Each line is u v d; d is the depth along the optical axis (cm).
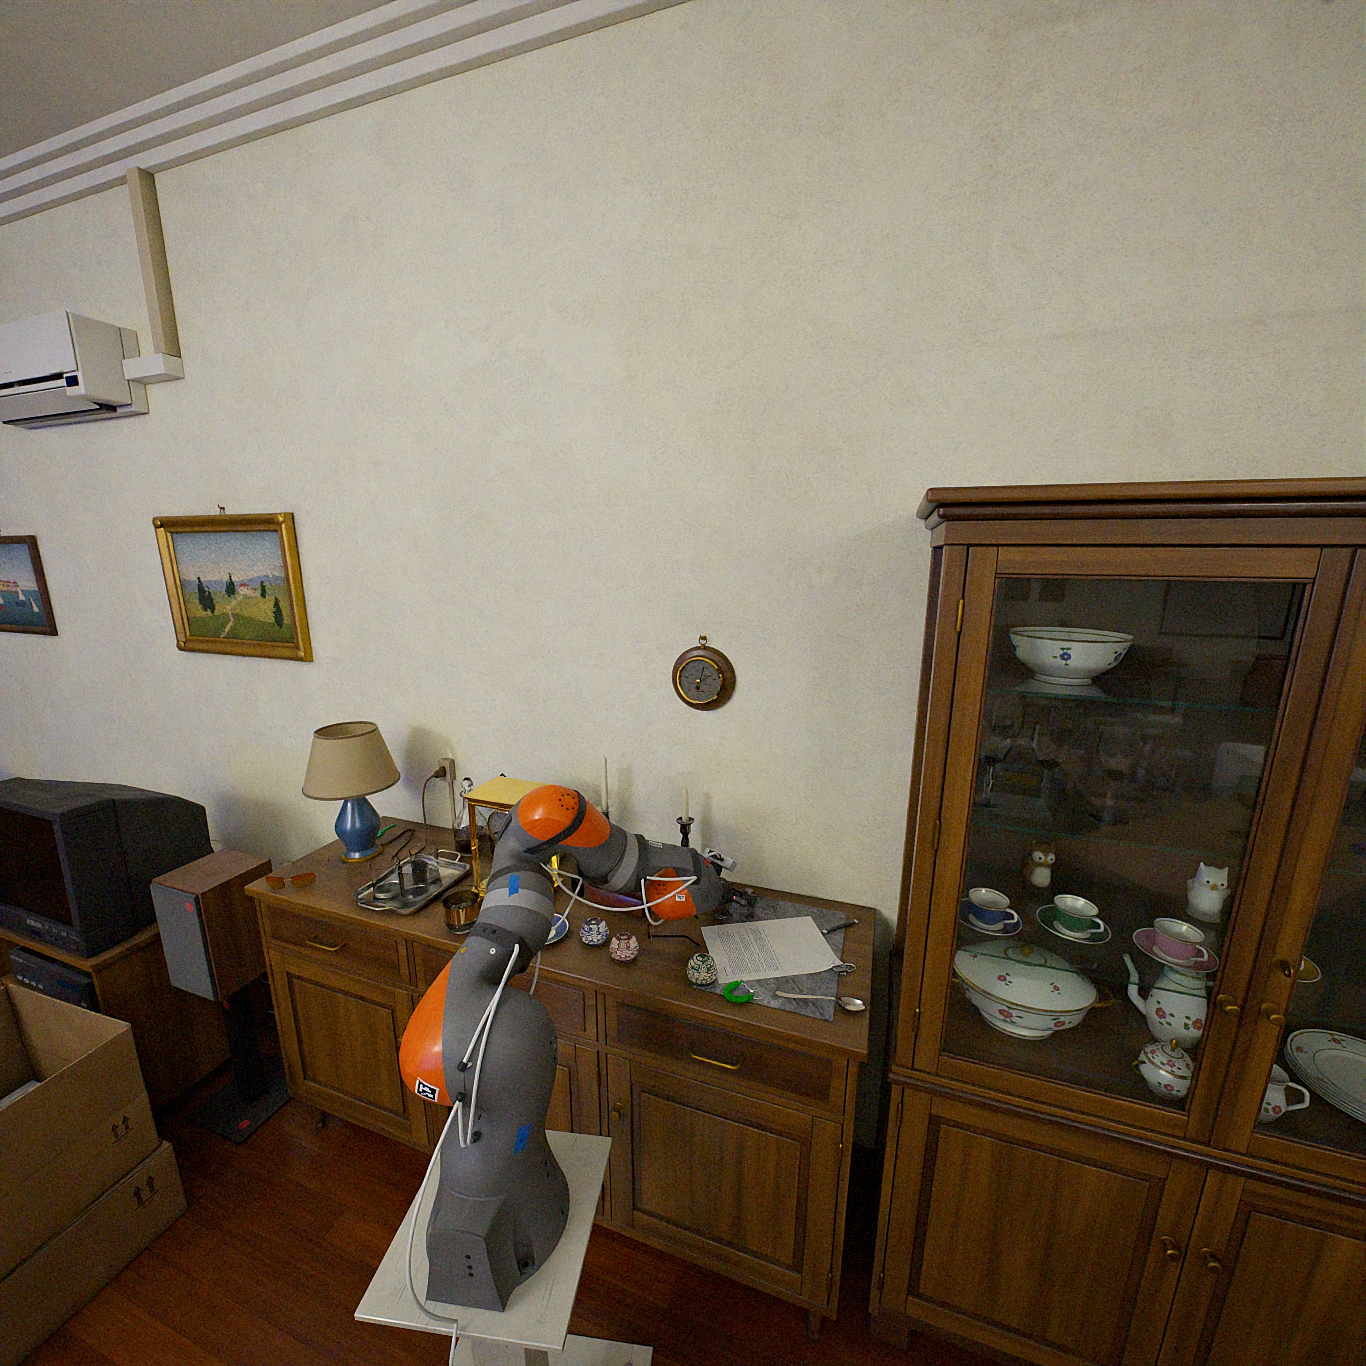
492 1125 91.8
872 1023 170.4
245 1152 184.7
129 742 263.9
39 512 252.3
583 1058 141.7
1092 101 114.6
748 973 135.6
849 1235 163.0
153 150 188.7
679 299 147.8
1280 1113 108.2
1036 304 124.2
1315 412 113.0
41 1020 165.5
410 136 162.5
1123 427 123.5
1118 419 123.5
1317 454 114.2
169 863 197.3
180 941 178.5
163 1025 191.4
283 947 172.6
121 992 179.7
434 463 181.2
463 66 152.0
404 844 194.8
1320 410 112.8
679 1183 139.9
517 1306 90.9
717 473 153.4
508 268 160.9
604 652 174.9
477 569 183.8
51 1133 138.2
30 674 280.0
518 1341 86.8
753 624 158.3
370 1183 175.9
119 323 213.9
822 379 140.7
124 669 254.3
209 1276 152.3
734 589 158.1
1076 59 114.1
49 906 178.3
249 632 222.0
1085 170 117.1
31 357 203.2
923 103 123.5
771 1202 131.9
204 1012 203.3
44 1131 136.9
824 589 150.4
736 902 157.4
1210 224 112.6
